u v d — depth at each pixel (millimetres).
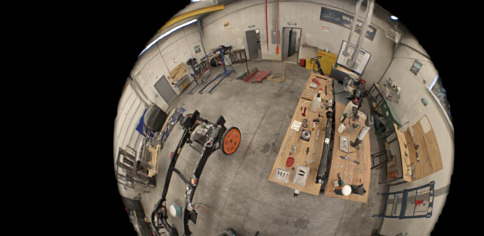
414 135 936
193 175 1245
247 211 1502
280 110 2454
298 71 3506
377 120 2360
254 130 2190
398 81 1277
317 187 948
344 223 1386
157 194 1126
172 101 2979
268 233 1341
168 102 2697
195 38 1647
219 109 2485
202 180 1655
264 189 1695
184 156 1838
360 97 1234
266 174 1811
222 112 2429
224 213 1432
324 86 1691
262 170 1839
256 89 2843
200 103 2676
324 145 1014
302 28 2069
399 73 1072
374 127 2437
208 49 3198
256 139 2099
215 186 1640
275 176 983
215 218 1353
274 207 1566
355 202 1563
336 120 1256
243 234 1287
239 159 1906
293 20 1748
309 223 1439
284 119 2336
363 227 1268
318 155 1092
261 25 2122
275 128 2224
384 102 1846
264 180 1763
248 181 1739
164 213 874
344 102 1523
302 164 1047
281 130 2207
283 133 2177
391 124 1644
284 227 1407
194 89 3170
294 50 4561
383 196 1531
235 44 3176
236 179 1739
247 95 2714
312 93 1541
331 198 1633
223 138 1465
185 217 920
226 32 2279
